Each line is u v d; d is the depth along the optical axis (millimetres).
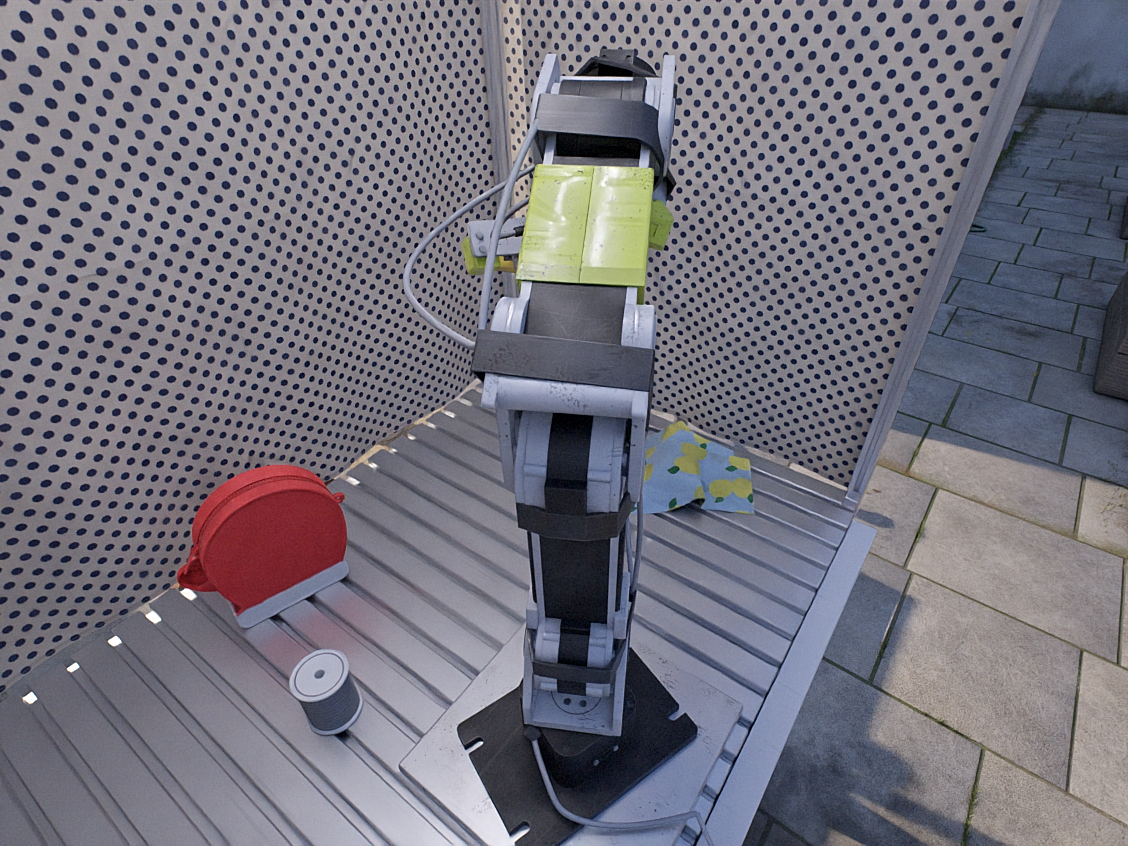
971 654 1514
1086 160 4844
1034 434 2185
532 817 499
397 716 595
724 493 820
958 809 1247
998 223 3807
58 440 566
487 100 841
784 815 1237
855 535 769
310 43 629
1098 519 1865
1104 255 3407
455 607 683
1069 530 1831
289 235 682
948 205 605
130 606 679
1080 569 1718
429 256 848
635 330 292
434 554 743
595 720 494
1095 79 6058
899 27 564
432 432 929
